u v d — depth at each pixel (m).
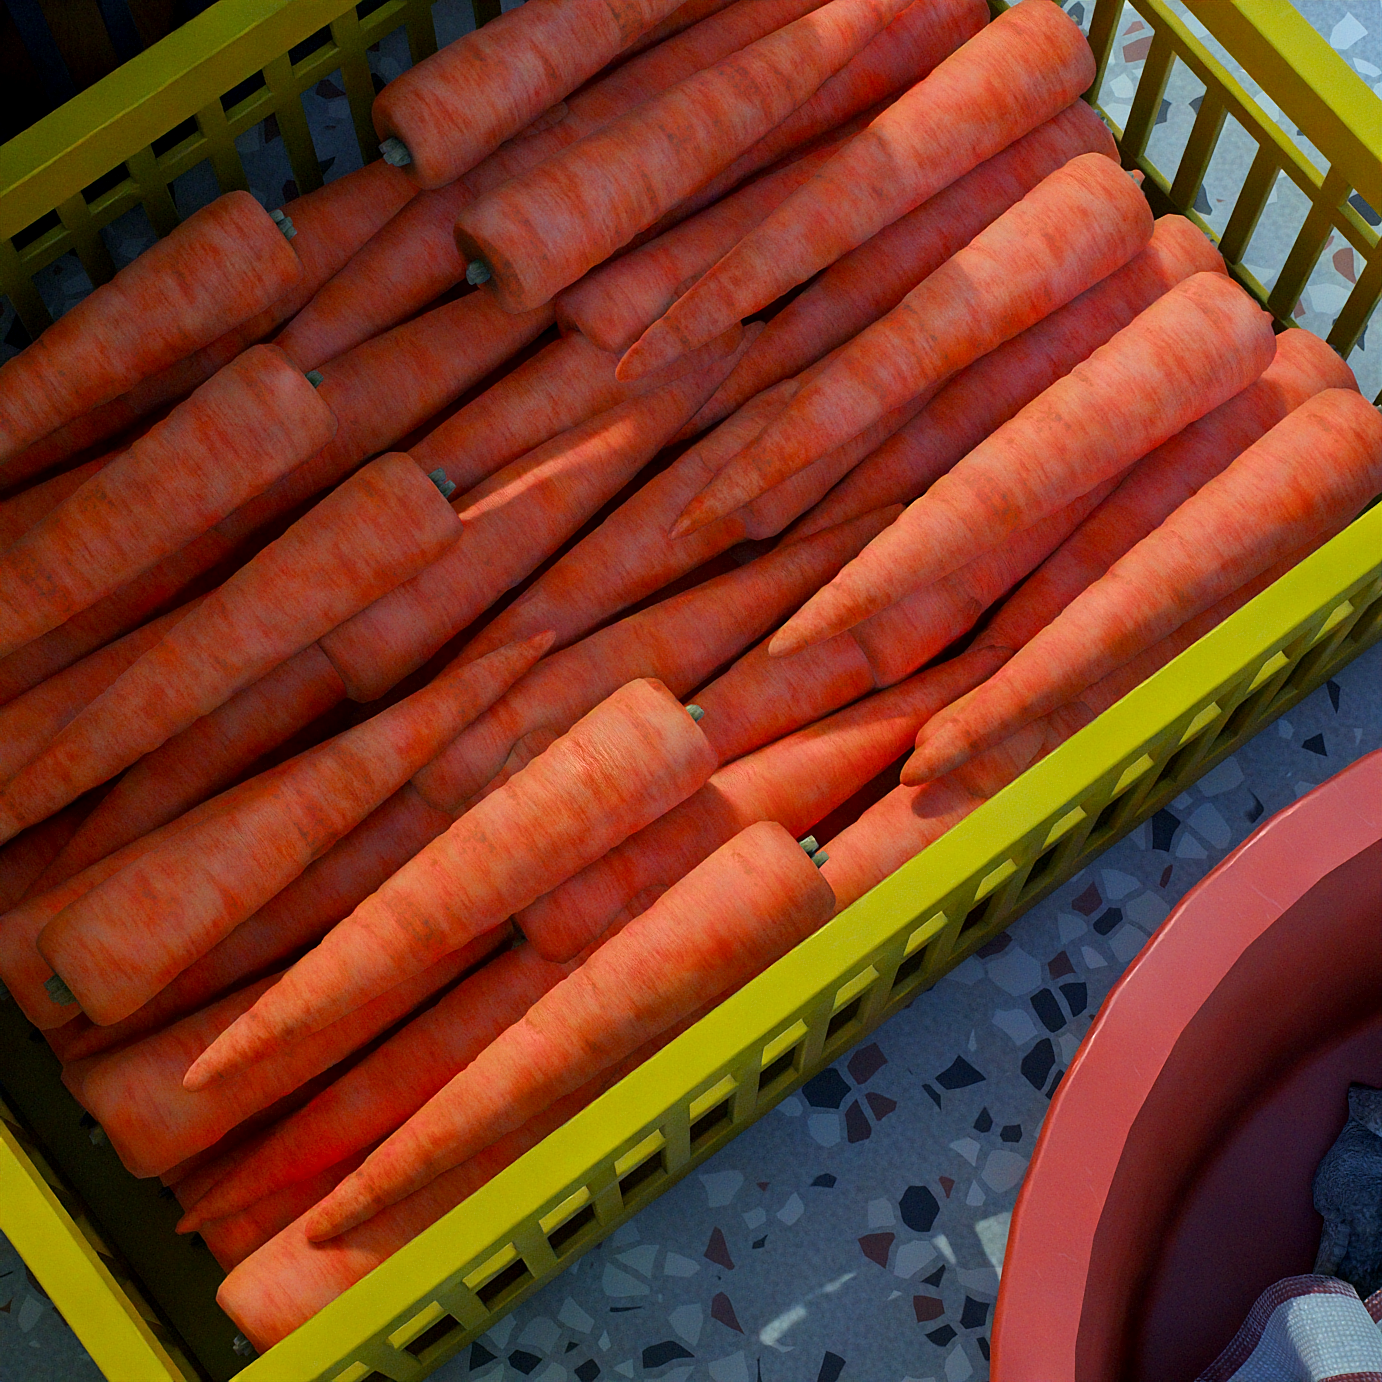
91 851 0.781
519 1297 0.804
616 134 0.790
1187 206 0.878
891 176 0.790
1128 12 0.934
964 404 0.806
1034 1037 0.842
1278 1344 0.761
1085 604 0.761
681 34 0.841
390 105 0.792
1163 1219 0.806
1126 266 0.810
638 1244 0.827
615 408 0.809
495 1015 0.755
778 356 0.818
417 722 0.756
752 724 0.781
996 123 0.794
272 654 0.760
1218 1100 0.790
